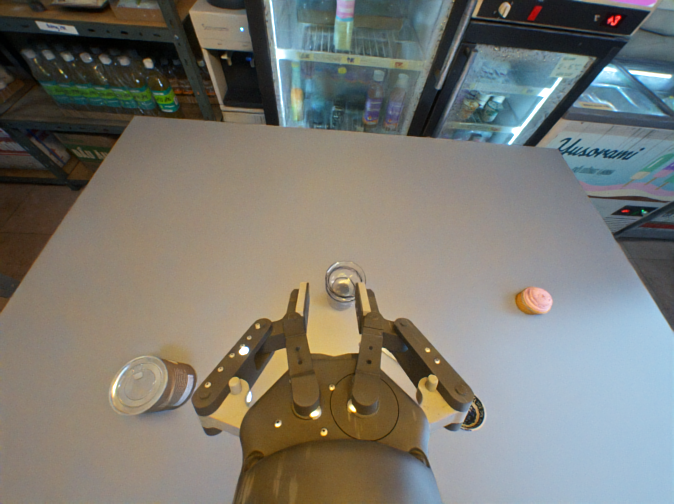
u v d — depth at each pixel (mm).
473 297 579
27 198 1559
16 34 1193
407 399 117
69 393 430
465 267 617
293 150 779
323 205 680
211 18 918
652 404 493
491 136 1269
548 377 504
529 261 641
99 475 382
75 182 1595
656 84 1313
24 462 381
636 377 517
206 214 636
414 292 574
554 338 545
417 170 777
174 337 488
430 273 602
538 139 1017
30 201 1550
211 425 117
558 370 512
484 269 619
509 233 681
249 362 137
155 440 408
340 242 626
